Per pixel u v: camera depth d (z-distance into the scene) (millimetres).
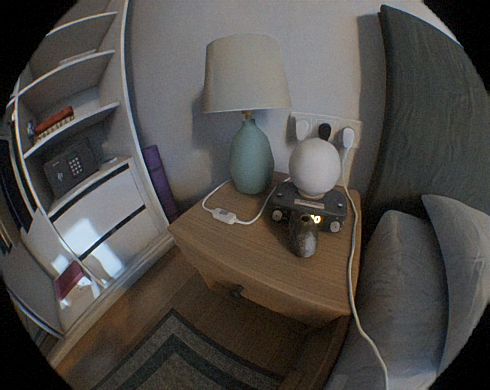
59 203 356
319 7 193
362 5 117
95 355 241
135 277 727
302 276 246
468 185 132
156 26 418
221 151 684
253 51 227
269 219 372
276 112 473
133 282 714
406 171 280
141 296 655
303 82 376
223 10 301
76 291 447
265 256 289
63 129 297
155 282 743
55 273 483
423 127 198
